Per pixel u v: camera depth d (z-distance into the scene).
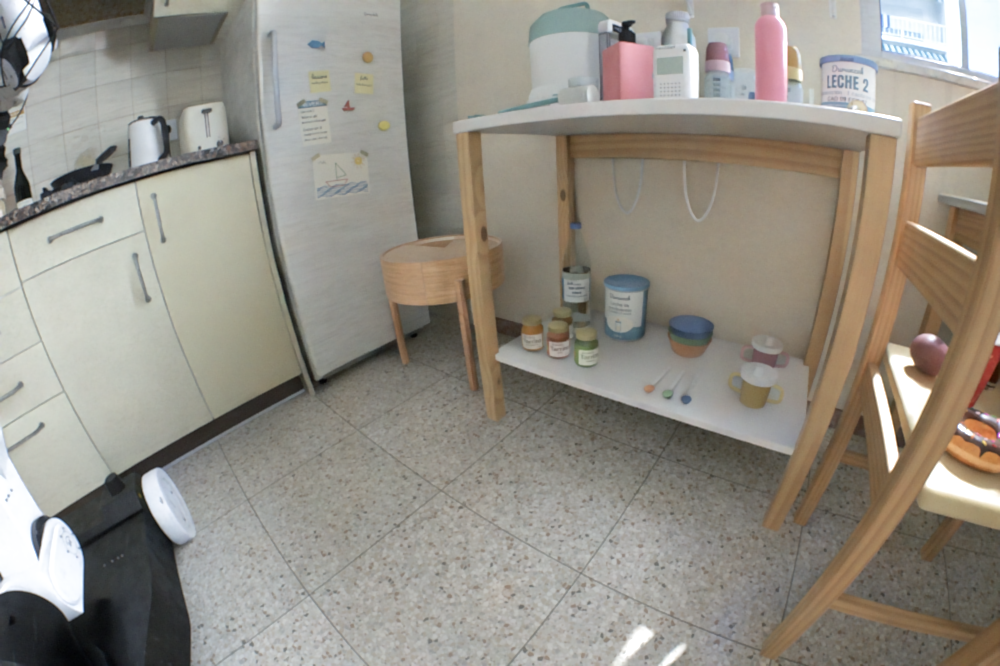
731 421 0.755
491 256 1.183
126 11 0.506
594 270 1.307
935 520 0.633
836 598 0.364
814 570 0.617
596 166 1.144
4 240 0.310
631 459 0.976
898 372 0.444
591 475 0.932
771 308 1.011
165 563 0.492
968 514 0.229
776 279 0.972
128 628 0.297
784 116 0.441
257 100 0.836
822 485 0.663
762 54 0.427
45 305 0.449
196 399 0.891
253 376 1.054
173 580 0.482
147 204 0.652
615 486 0.895
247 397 1.045
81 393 0.566
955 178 0.577
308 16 0.805
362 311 1.337
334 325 1.250
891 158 0.378
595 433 1.078
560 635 0.570
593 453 1.004
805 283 0.926
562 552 0.734
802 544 0.680
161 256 0.726
